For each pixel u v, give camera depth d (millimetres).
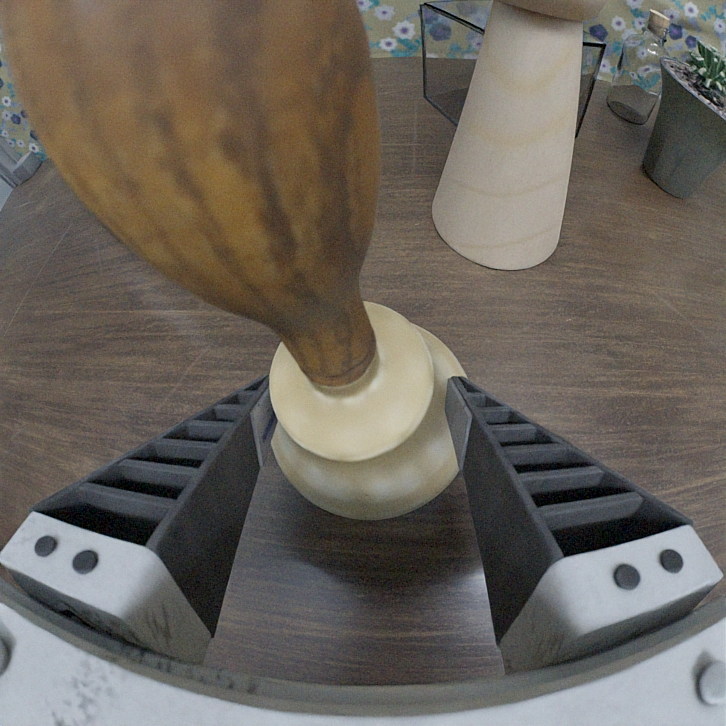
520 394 138
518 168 109
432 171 181
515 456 69
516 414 84
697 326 133
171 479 62
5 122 217
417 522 129
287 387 92
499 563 59
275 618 122
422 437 104
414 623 116
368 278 164
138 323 176
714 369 125
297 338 51
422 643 112
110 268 194
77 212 228
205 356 163
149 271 186
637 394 130
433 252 164
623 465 122
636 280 146
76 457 156
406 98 208
